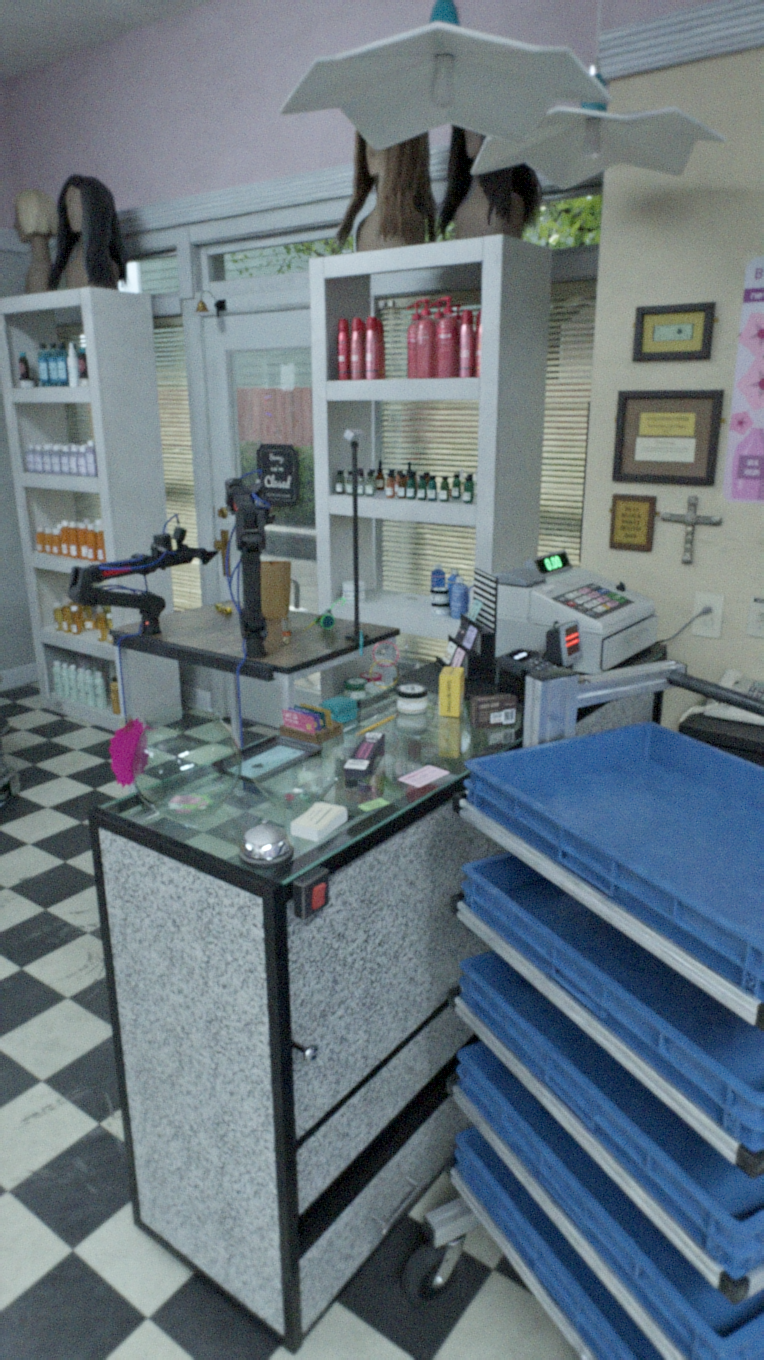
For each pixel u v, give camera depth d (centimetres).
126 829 146.8
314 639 300.8
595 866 115.1
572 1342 134.1
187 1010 149.5
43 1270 175.7
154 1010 155.9
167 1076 158.6
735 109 219.3
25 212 422.1
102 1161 201.0
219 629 314.6
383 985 162.9
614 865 111.3
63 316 489.1
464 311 294.8
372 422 384.2
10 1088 222.5
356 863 148.9
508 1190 158.6
